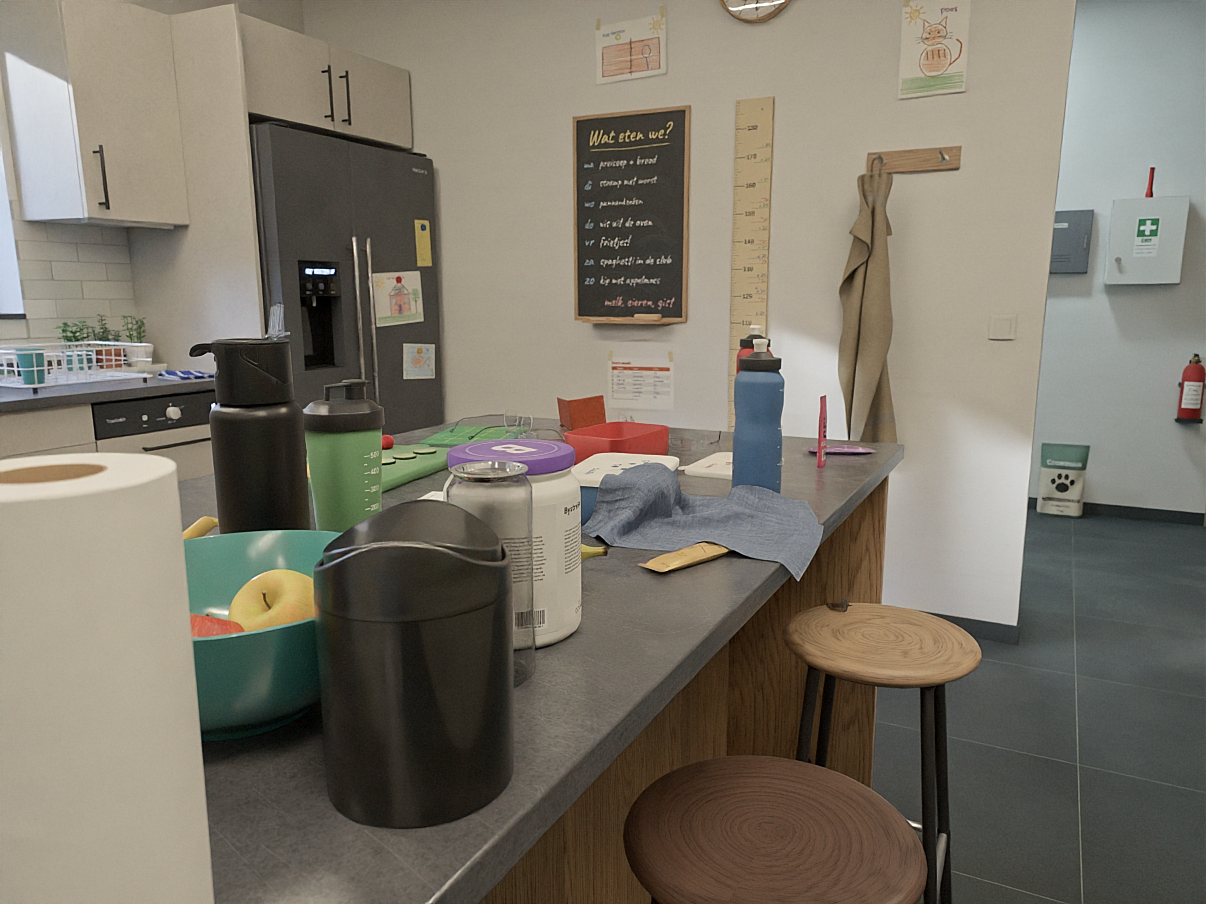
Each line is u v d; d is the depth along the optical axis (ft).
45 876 1.179
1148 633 10.584
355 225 11.277
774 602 6.336
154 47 10.051
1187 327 14.990
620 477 3.727
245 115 9.974
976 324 9.873
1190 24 14.325
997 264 9.681
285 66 10.660
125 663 1.189
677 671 2.430
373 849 1.627
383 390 11.990
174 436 9.721
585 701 2.201
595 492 3.764
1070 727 8.319
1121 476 15.785
